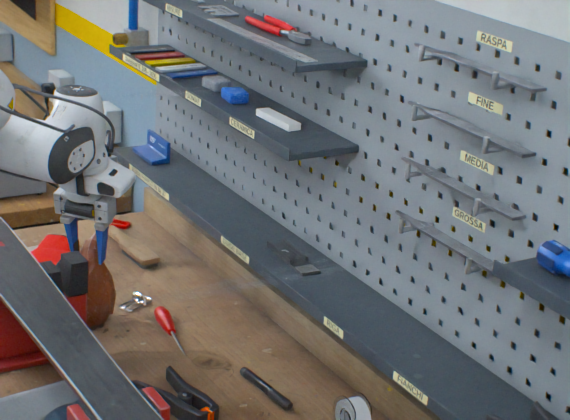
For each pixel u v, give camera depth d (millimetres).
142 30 2403
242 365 1889
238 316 2061
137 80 2501
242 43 1744
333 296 1713
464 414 1411
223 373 1859
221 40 2087
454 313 1579
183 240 2355
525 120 1399
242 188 2094
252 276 2101
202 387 1812
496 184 1463
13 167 1743
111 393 1462
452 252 1589
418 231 1654
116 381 1492
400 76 1615
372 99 1684
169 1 2010
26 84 3142
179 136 2307
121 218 2476
